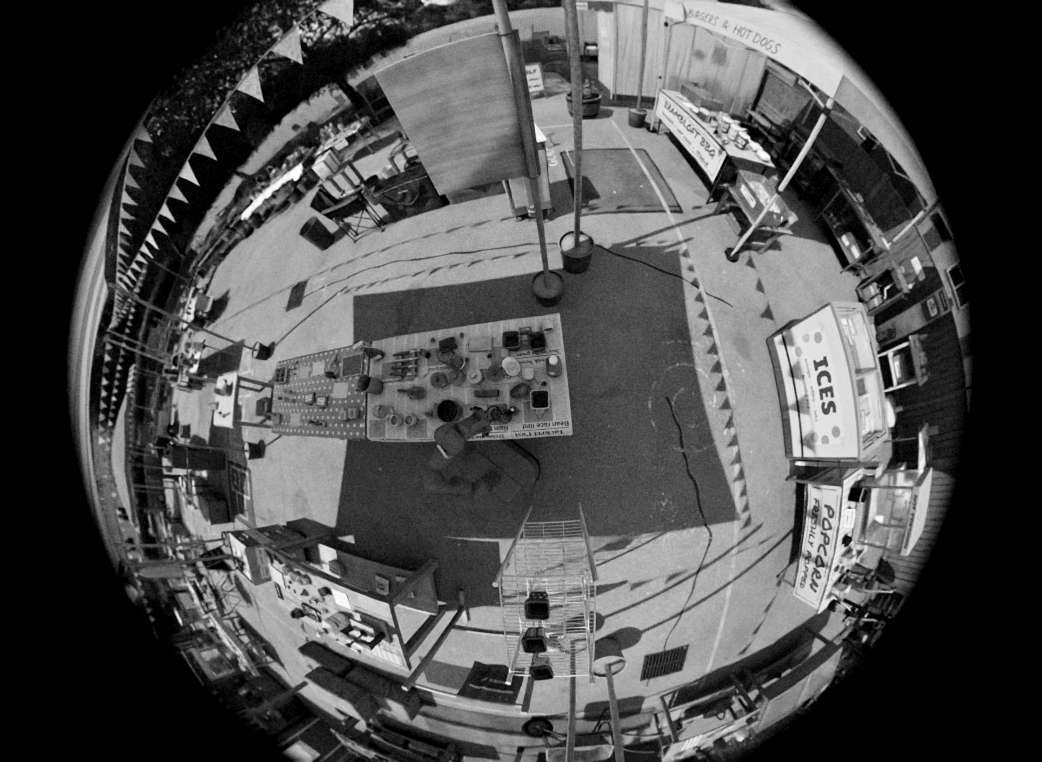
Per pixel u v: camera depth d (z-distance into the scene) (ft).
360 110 17.686
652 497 5.458
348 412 4.679
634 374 6.288
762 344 5.783
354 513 6.489
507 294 7.412
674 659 3.734
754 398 5.502
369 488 6.623
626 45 6.107
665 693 3.177
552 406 4.138
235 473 7.857
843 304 2.921
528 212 7.533
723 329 6.126
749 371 5.704
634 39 5.600
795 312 5.729
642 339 6.469
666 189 7.627
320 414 4.855
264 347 8.663
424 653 4.906
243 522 7.109
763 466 4.983
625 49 6.379
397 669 4.686
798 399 4.429
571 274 7.257
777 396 5.342
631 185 7.870
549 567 5.398
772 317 5.884
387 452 6.813
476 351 4.554
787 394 4.880
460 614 4.895
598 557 5.281
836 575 1.663
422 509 6.254
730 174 5.896
